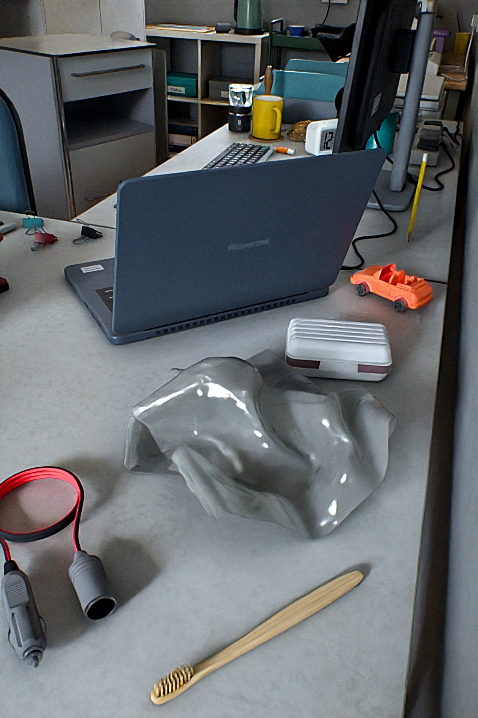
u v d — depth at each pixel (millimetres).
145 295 692
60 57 1823
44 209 2193
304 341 678
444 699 408
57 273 901
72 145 1997
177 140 3961
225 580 467
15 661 408
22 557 479
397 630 437
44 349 729
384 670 412
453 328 970
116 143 2145
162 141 2397
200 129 3843
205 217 643
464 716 341
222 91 3732
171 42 3994
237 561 482
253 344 754
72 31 2709
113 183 2200
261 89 1745
